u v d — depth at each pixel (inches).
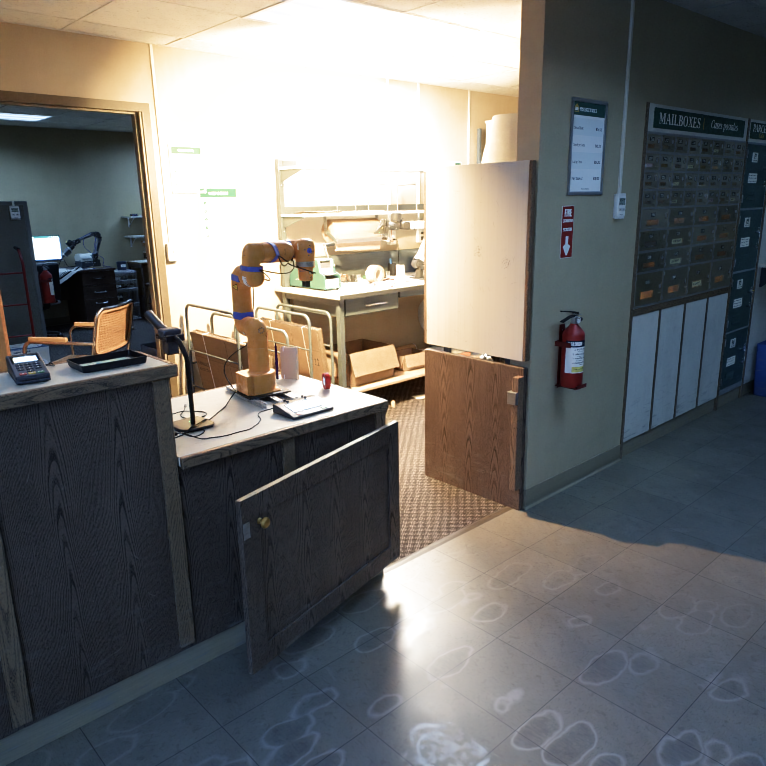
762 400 201.24
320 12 138.30
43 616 73.99
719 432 174.85
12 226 247.13
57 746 77.36
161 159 169.44
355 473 94.55
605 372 146.18
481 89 239.61
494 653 91.46
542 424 132.89
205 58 173.12
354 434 100.65
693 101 151.26
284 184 195.35
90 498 75.17
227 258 187.15
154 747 76.86
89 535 75.85
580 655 90.79
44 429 70.57
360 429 101.30
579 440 143.77
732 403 198.88
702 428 178.06
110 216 360.13
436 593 105.57
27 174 330.35
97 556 76.91
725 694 83.41
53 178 338.39
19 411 68.63
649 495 138.80
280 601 84.09
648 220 156.22
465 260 131.04
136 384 76.42
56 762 75.16
